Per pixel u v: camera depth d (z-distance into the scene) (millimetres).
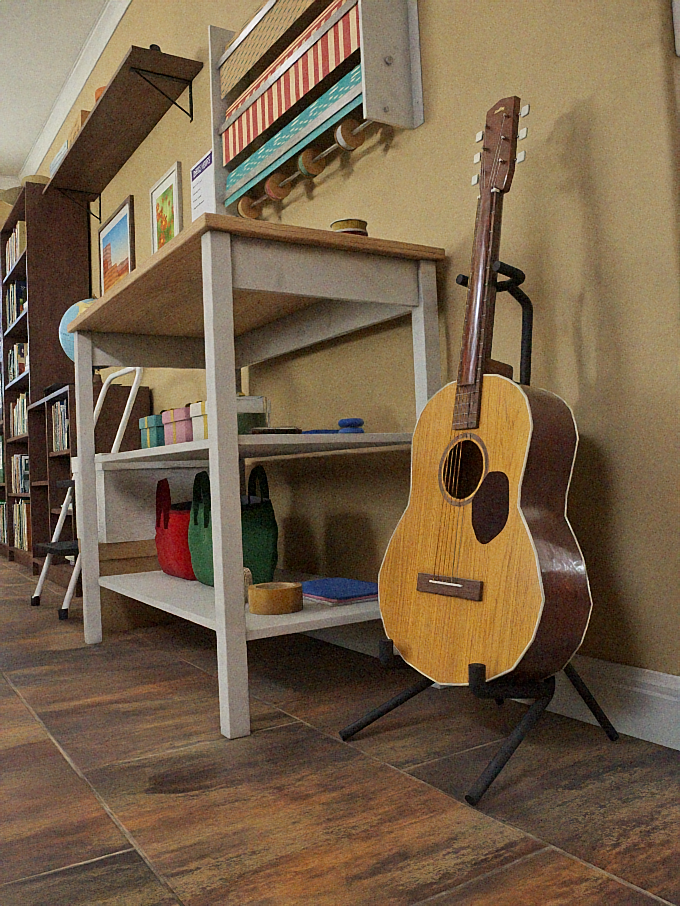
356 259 1492
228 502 1314
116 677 1742
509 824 941
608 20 1243
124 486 2304
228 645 1302
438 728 1310
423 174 1666
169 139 3001
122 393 3142
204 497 1814
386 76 1652
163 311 1949
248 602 1509
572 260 1325
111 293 1779
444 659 1179
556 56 1340
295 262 1419
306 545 2141
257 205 2220
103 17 3604
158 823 985
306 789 1077
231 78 2244
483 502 1167
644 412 1210
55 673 1797
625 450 1243
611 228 1254
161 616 2352
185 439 1858
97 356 2169
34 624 2443
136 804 1046
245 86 2377
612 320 1258
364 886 813
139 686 1658
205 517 1813
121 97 2884
